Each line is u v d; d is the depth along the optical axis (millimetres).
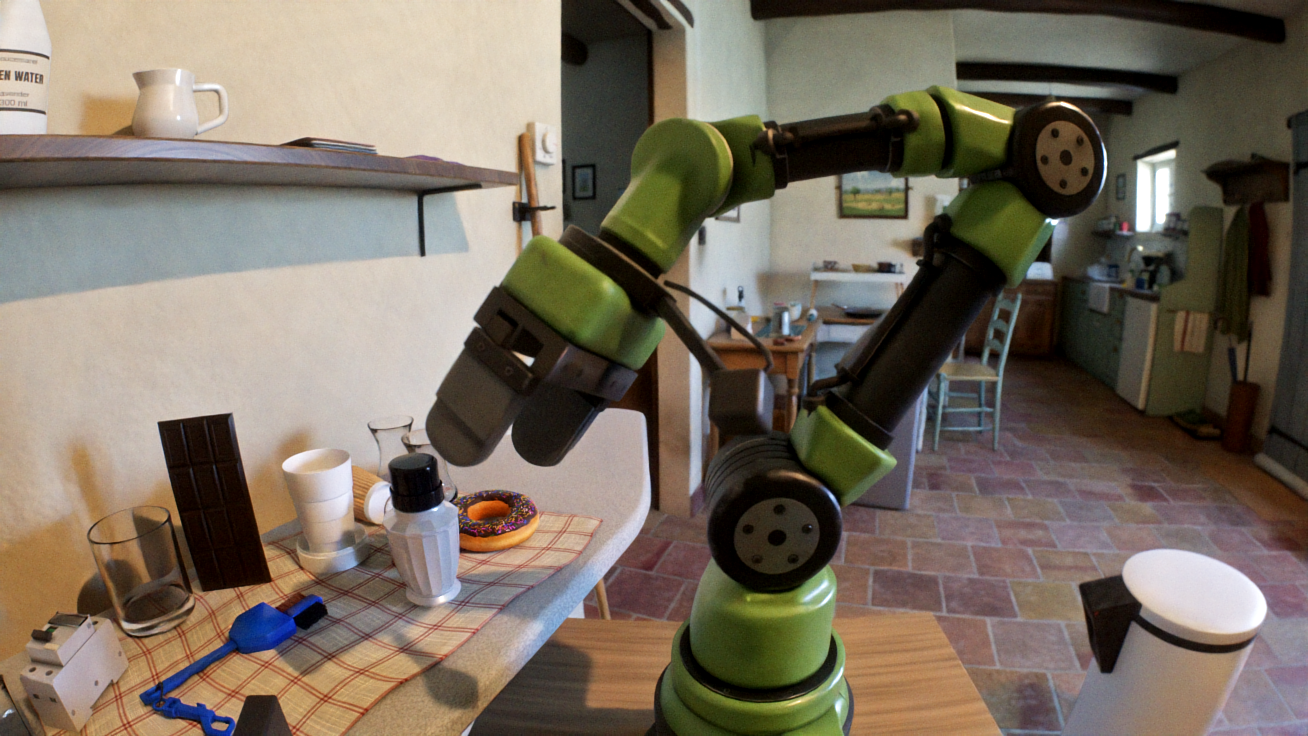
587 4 3269
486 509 605
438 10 861
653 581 1973
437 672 375
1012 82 4402
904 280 2990
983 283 281
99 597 418
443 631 423
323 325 724
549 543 571
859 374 309
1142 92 3945
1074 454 2860
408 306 881
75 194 395
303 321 692
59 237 385
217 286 568
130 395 470
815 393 310
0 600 313
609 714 488
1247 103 2457
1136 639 747
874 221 3559
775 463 303
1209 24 2133
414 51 827
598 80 4062
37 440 370
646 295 275
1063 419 3480
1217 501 2054
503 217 1106
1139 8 2287
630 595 1888
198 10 483
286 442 671
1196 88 3079
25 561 346
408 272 875
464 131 970
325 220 712
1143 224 4391
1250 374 2622
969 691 474
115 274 448
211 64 516
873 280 3046
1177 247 3634
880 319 2415
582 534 590
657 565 2081
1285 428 2177
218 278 568
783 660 304
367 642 399
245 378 611
